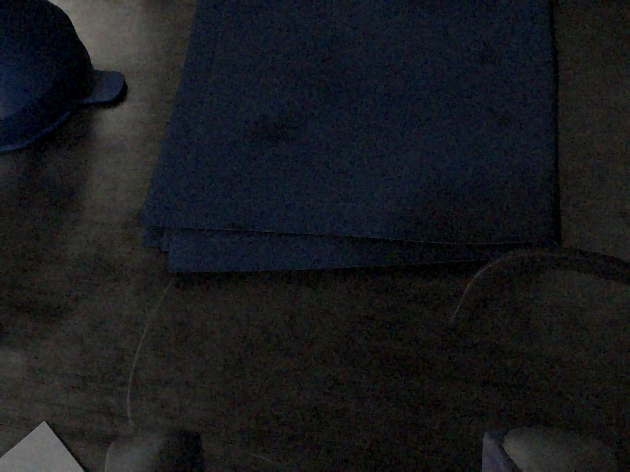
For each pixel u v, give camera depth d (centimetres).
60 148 36.4
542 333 25.9
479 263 27.6
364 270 28.8
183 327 30.0
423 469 25.0
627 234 26.6
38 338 31.8
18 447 29.6
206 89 34.3
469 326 26.7
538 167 27.6
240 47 34.9
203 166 32.4
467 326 26.7
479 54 30.9
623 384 24.4
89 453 28.7
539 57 29.9
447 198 28.4
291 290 29.4
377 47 32.6
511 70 30.1
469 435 25.1
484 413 25.2
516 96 29.4
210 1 36.7
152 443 10.1
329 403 26.9
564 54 30.6
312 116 32.0
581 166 28.2
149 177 33.9
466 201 28.1
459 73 30.8
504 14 31.4
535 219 26.6
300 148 31.4
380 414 26.2
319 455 26.2
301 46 33.9
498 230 27.0
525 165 27.8
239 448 27.1
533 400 25.0
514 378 25.5
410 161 29.6
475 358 26.1
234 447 27.2
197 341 29.5
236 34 35.3
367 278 28.7
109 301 31.6
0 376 31.5
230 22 35.7
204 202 31.5
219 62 34.9
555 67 29.5
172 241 31.4
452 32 31.8
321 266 28.9
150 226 32.6
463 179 28.5
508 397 25.2
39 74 34.8
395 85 31.4
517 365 25.6
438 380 26.2
